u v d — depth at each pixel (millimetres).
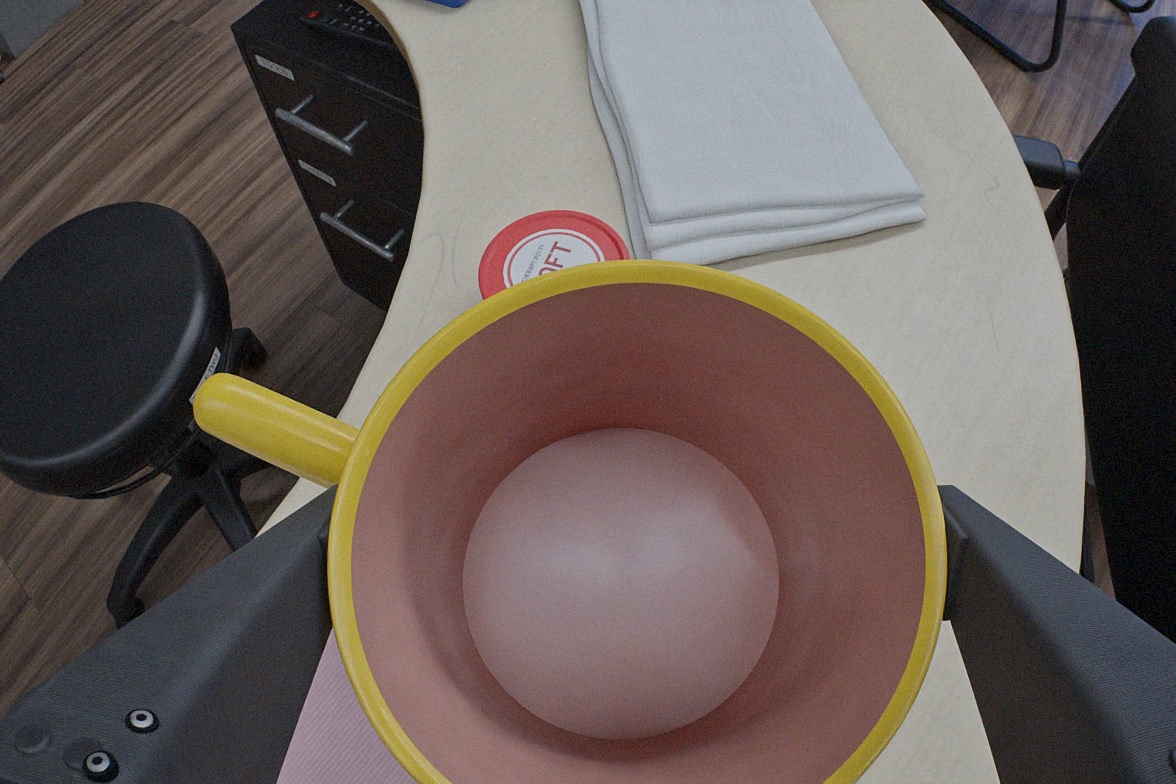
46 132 1852
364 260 1282
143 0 2105
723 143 606
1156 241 596
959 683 433
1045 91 1690
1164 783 59
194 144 1751
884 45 687
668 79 640
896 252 577
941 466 498
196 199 1664
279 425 138
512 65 692
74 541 1300
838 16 708
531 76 684
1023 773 86
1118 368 647
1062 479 486
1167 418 566
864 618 139
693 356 155
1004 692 95
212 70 1881
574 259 528
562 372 163
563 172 628
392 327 570
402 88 865
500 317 129
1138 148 622
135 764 68
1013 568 102
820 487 161
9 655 1197
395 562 141
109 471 822
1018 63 1719
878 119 641
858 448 137
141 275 901
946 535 120
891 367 533
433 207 620
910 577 124
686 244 574
